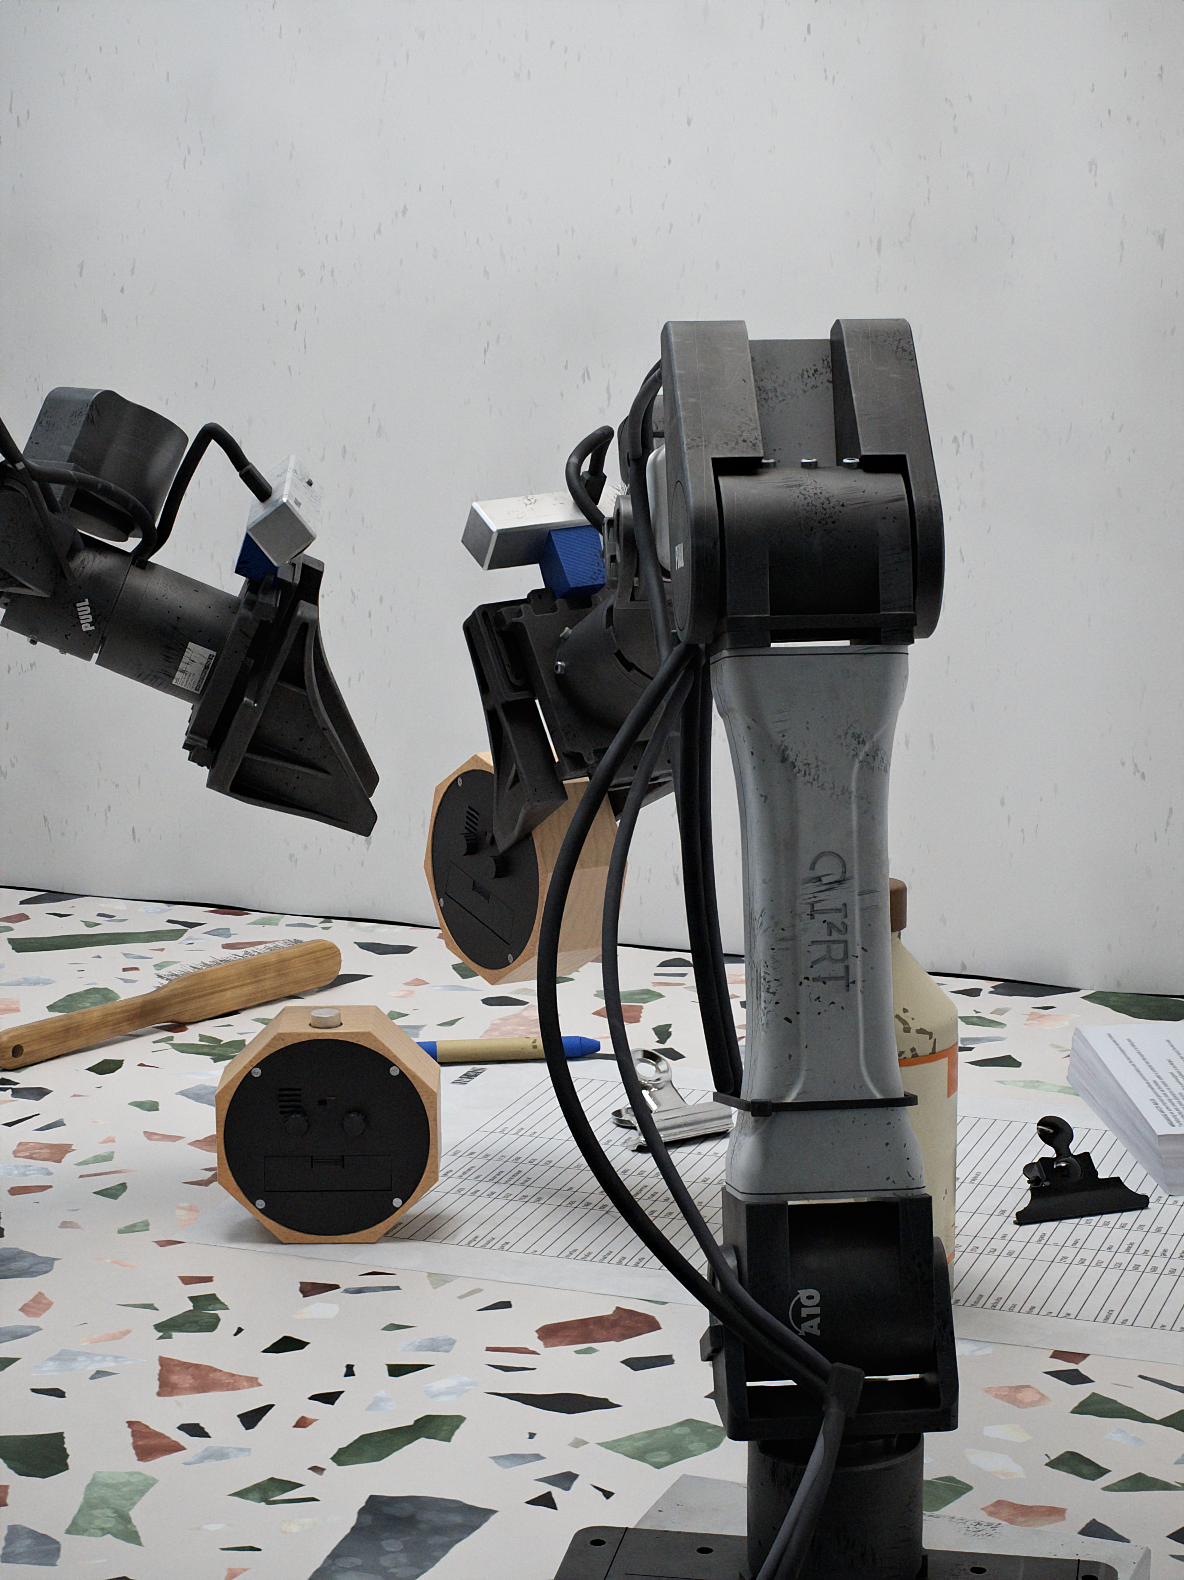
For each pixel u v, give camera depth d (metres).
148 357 2.216
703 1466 1.306
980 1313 1.473
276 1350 1.435
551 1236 1.582
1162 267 1.935
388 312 2.142
